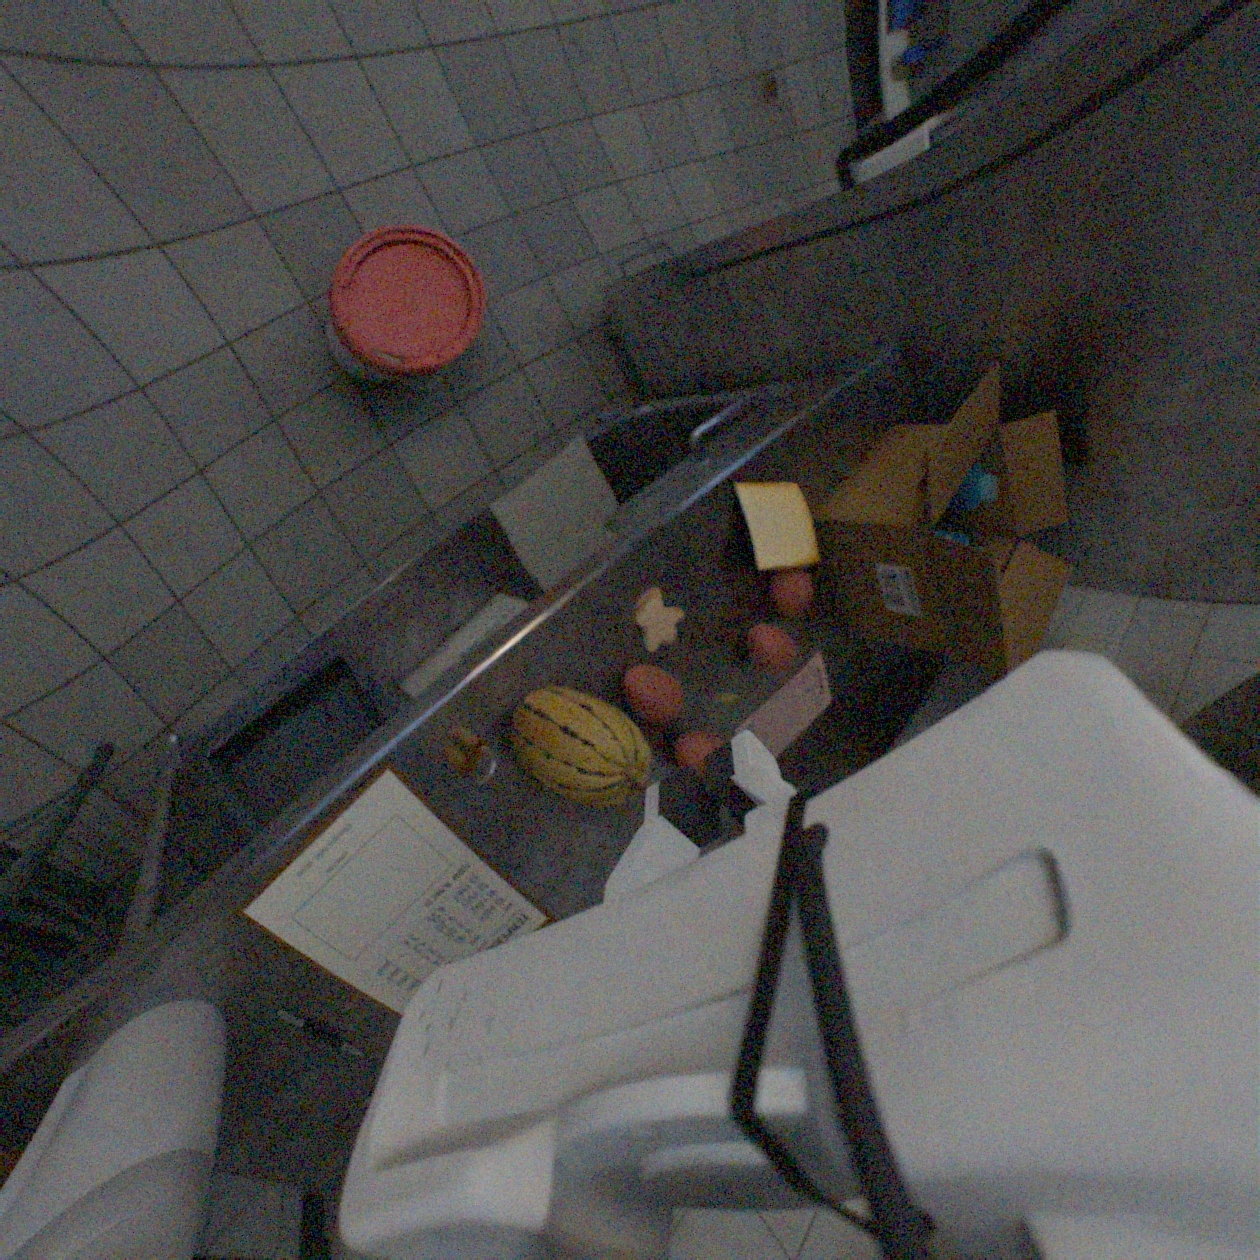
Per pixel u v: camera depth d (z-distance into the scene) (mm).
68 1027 428
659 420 1520
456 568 1287
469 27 1224
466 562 1298
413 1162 99
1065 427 843
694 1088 76
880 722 985
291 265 1114
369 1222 98
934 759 105
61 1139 383
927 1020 71
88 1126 380
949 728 108
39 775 1017
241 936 495
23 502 941
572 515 1426
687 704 784
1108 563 923
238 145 1025
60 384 942
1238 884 59
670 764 786
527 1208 86
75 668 1022
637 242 1615
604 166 1495
